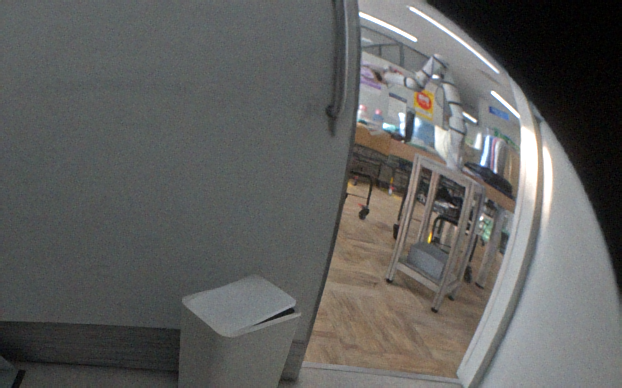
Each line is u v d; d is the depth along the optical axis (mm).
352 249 2094
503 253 2286
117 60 600
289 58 556
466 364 1174
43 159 771
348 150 688
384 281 1794
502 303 926
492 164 2027
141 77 630
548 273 662
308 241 863
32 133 725
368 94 3323
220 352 762
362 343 1348
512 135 2837
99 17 515
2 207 857
